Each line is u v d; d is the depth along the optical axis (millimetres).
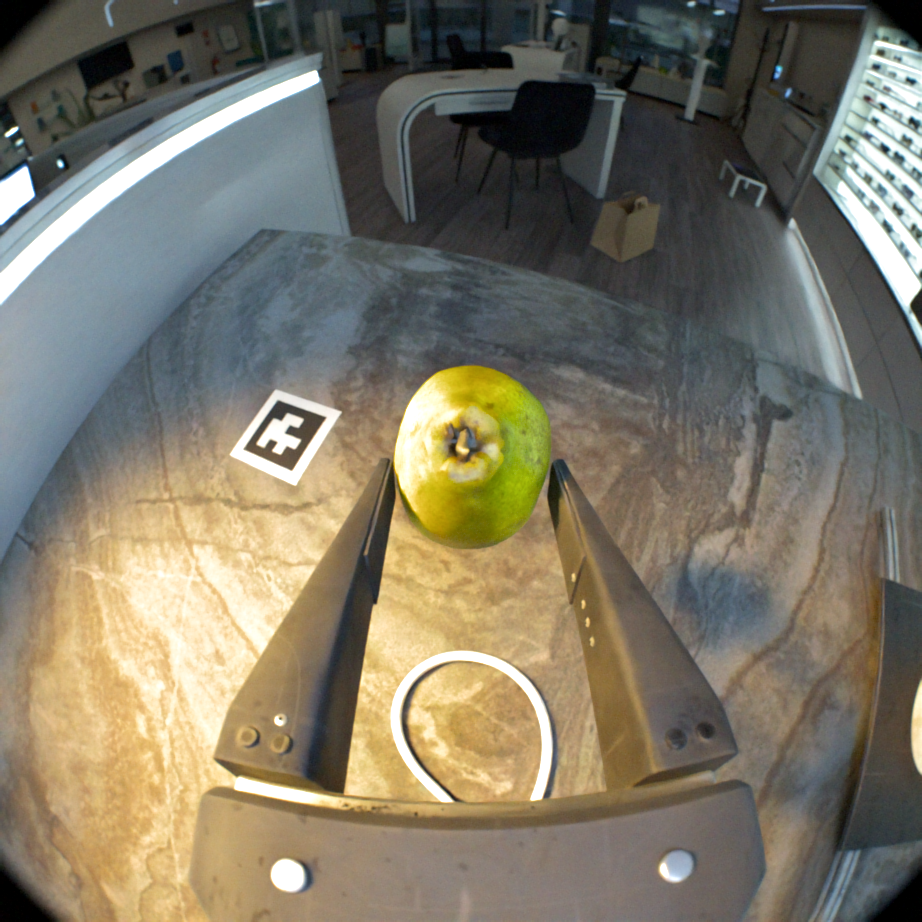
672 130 3480
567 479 147
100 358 496
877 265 1293
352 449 417
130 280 500
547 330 497
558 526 147
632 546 363
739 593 334
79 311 430
